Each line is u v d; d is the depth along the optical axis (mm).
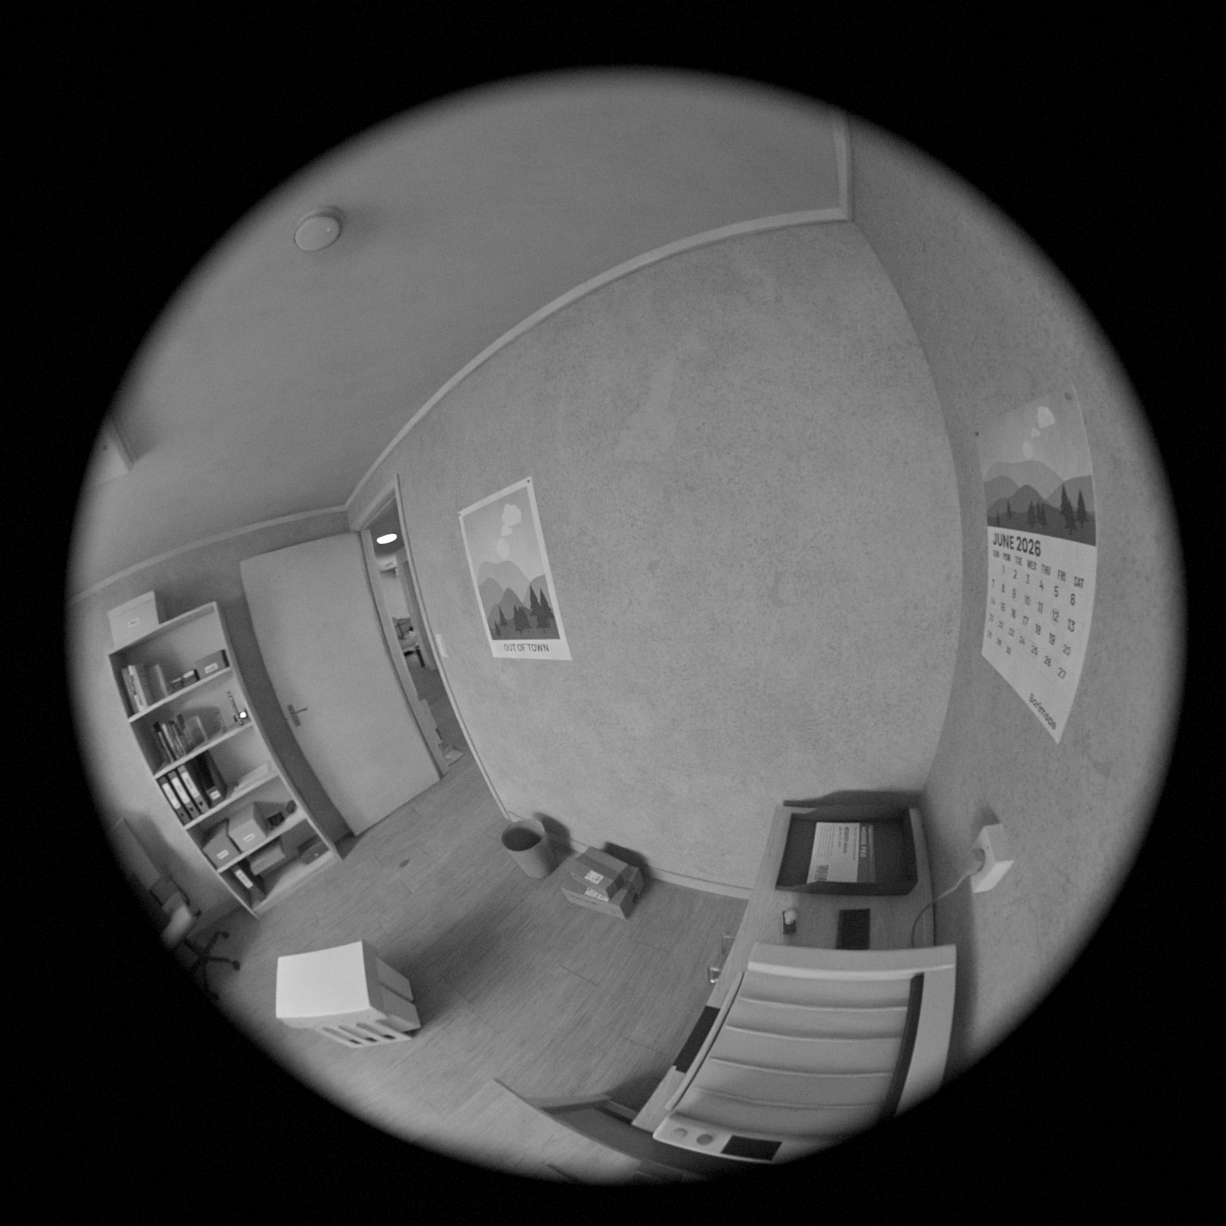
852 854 567
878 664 628
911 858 452
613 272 568
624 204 325
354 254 225
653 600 869
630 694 1006
